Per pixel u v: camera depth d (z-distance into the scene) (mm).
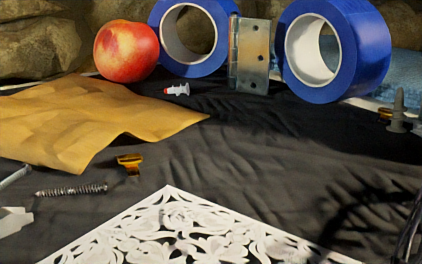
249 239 319
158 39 685
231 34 599
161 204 359
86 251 308
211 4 635
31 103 578
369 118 516
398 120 476
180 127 496
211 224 331
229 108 554
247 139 471
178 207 352
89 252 307
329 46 734
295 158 430
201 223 331
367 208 351
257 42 584
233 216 342
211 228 325
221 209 351
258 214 347
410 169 406
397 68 621
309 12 554
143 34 620
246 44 593
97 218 347
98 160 435
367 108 547
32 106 565
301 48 601
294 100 575
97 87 613
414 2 1440
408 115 524
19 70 856
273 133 484
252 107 556
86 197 375
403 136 470
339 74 526
